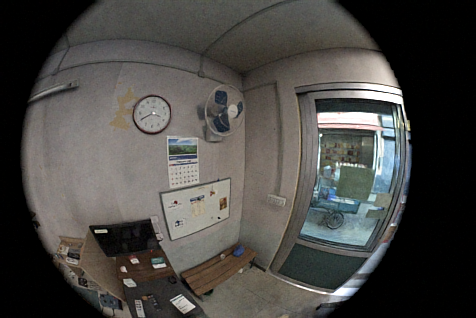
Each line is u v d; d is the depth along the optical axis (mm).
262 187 1189
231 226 1336
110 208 525
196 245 1005
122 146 596
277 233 992
